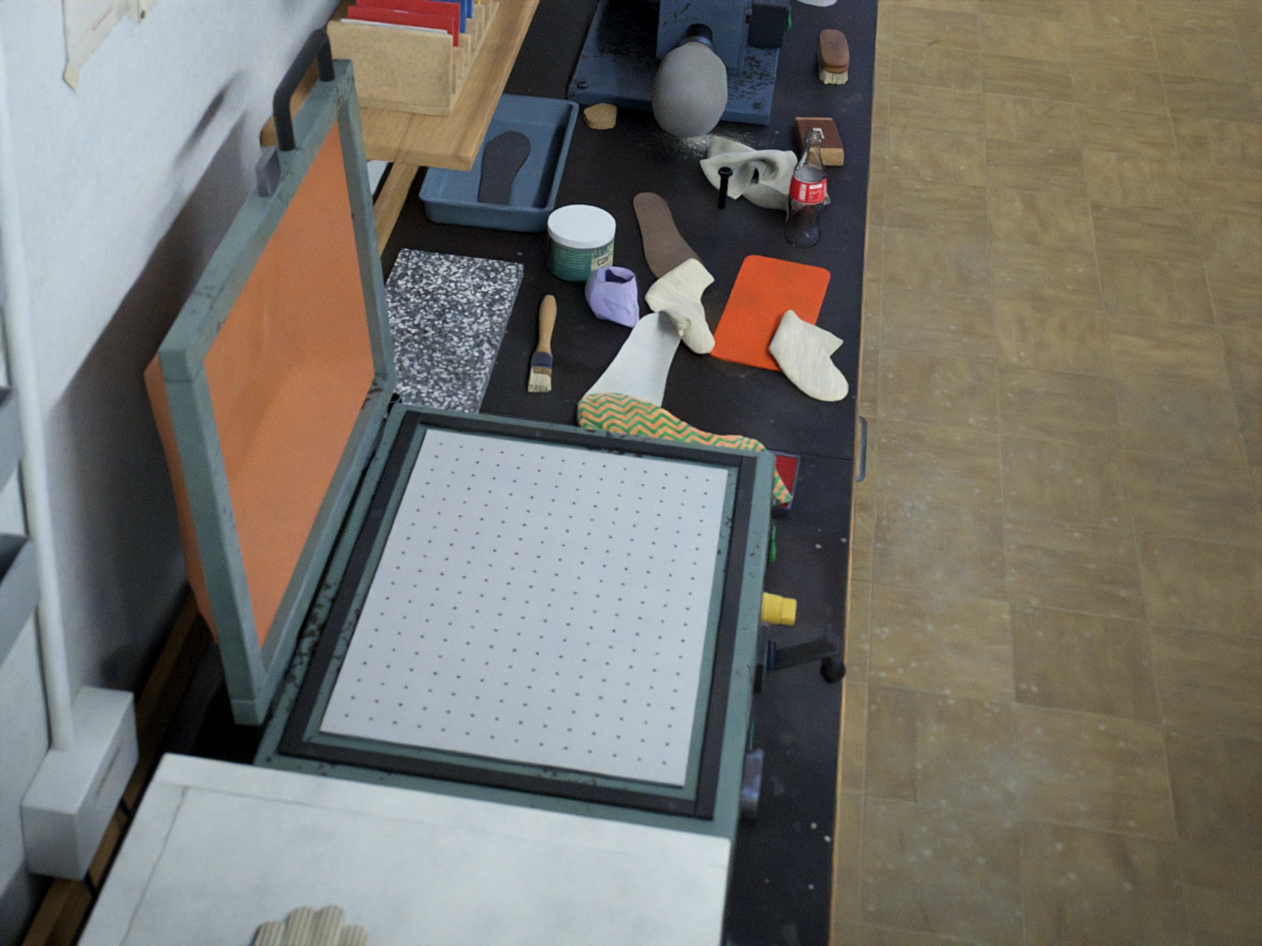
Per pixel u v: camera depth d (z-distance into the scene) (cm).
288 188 178.0
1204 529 364.8
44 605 162.7
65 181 159.6
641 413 239.7
